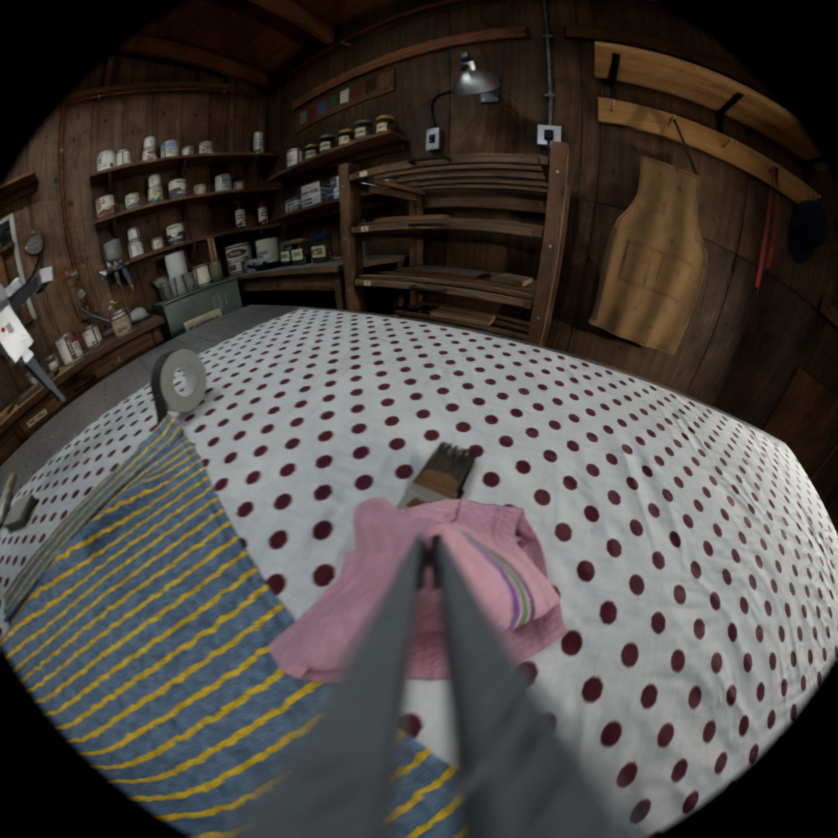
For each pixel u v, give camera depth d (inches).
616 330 31.19
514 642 4.68
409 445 10.94
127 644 2.84
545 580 5.39
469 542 4.69
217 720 2.40
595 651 4.36
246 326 26.07
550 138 20.76
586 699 3.35
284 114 32.69
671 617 4.39
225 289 41.70
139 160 17.30
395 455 10.48
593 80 12.02
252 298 61.66
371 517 5.39
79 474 7.36
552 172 14.54
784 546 4.01
